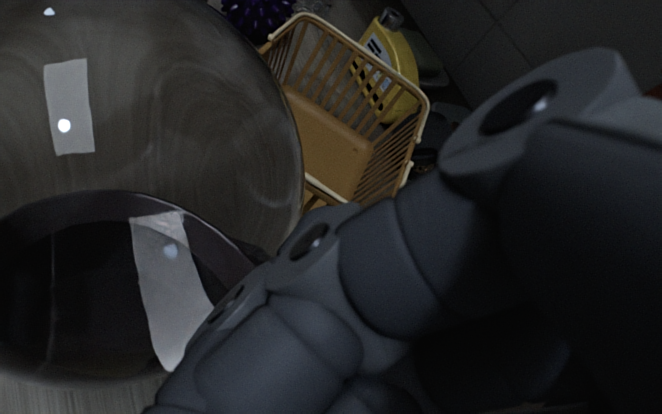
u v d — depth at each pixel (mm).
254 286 52
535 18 464
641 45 369
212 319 54
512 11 489
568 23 431
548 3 448
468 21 547
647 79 369
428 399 51
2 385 174
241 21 372
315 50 348
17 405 173
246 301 50
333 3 533
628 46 380
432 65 505
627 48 381
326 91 419
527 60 482
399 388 50
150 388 207
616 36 389
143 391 205
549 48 455
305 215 74
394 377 50
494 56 519
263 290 52
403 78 342
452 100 540
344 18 524
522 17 479
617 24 386
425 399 51
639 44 371
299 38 341
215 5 412
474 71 549
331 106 410
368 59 340
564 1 431
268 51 286
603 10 396
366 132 383
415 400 51
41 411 177
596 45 408
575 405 54
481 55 536
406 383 50
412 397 51
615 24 388
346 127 386
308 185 234
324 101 376
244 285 59
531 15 468
